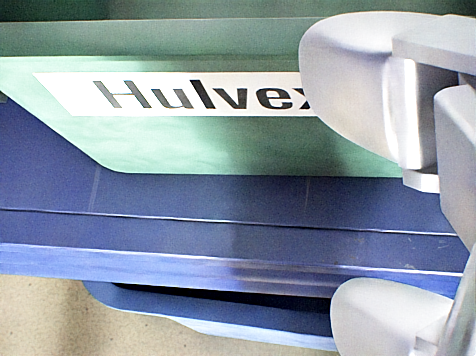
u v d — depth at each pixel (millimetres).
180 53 364
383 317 195
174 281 586
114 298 719
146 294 716
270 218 539
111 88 432
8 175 576
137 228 550
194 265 558
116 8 600
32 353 917
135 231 549
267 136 480
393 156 169
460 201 141
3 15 481
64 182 568
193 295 906
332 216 533
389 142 167
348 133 176
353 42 169
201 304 707
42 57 374
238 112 450
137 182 560
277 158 512
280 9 582
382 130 167
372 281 207
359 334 199
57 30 377
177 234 544
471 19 162
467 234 140
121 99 444
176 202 552
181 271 565
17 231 561
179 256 540
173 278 585
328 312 880
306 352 875
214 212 546
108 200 559
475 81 147
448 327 96
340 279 544
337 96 174
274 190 545
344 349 206
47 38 376
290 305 888
